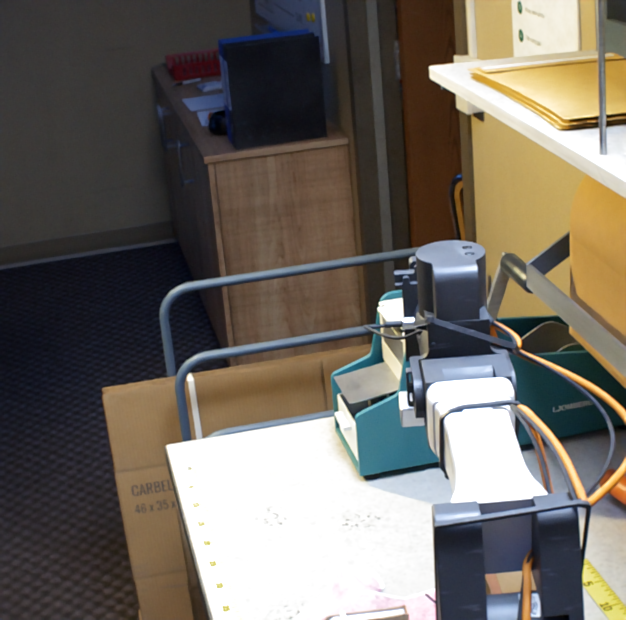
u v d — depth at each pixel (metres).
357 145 3.673
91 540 3.285
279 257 3.904
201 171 3.955
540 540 0.760
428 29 3.534
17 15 5.006
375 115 3.634
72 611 2.984
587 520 0.760
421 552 1.527
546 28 2.138
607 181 1.183
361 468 1.684
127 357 4.387
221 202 3.798
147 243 5.490
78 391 4.158
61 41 5.088
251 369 2.603
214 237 3.883
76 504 3.466
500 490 0.795
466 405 0.903
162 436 2.577
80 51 5.122
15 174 5.251
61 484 3.578
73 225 5.391
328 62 3.894
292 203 3.849
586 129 1.322
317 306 3.994
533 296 2.457
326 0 3.795
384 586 1.466
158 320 4.682
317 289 3.972
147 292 4.963
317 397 2.628
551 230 2.304
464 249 1.026
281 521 1.621
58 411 4.027
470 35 2.519
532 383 1.695
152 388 2.550
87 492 3.525
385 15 3.540
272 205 3.837
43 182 5.291
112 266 5.284
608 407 1.738
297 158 3.799
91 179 5.334
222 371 2.609
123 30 5.130
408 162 3.691
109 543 3.265
